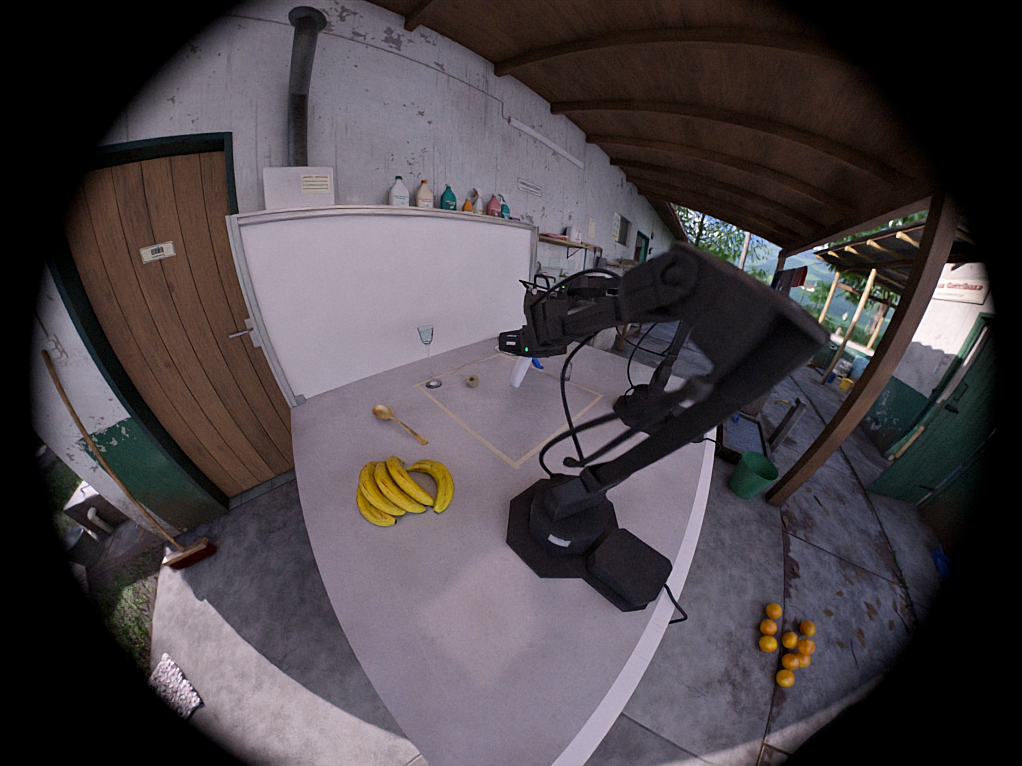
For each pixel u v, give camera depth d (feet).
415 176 3.373
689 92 2.120
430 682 0.477
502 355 3.422
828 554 1.914
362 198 2.959
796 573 1.913
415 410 2.163
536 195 5.679
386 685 0.431
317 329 2.048
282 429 3.614
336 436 1.739
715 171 4.716
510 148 4.362
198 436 2.278
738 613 1.769
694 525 1.132
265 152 1.543
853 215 1.895
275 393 3.345
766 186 3.804
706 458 1.645
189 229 1.386
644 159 6.276
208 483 2.419
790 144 1.871
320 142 1.993
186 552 1.454
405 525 1.153
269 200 1.761
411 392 2.443
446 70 2.360
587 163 6.536
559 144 5.281
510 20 1.435
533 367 3.097
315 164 2.143
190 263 1.588
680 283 0.309
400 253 2.386
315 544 0.925
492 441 1.851
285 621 1.548
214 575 1.584
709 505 3.632
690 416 0.409
